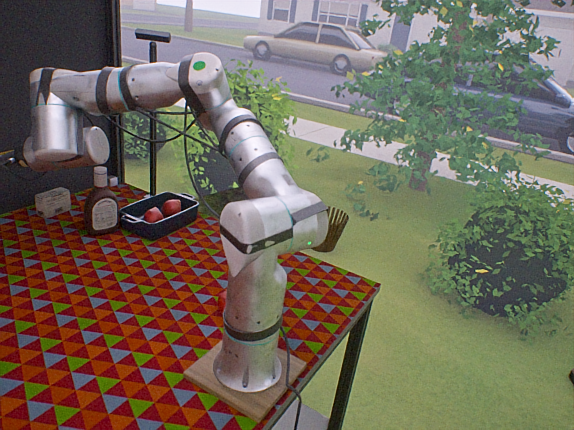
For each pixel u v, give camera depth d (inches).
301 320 50.08
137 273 54.68
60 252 56.92
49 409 35.96
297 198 36.02
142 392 38.55
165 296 51.17
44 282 50.91
